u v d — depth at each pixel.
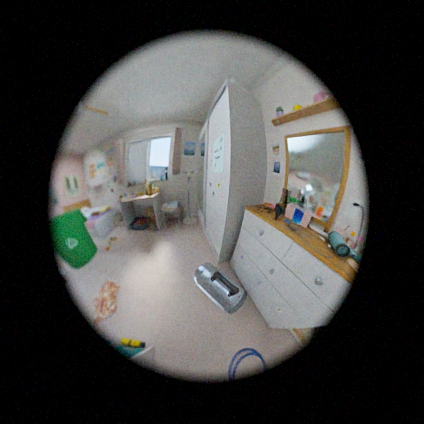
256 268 0.400
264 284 0.282
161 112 0.702
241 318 0.207
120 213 1.193
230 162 0.498
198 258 0.956
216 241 0.965
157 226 1.414
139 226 1.237
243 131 0.434
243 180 0.583
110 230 0.793
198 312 0.295
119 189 1.110
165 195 1.680
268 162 0.607
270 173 0.618
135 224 1.272
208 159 1.049
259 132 0.475
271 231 0.334
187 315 0.253
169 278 0.590
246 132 0.444
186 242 1.237
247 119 0.394
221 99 0.388
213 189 0.958
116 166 0.802
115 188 1.028
